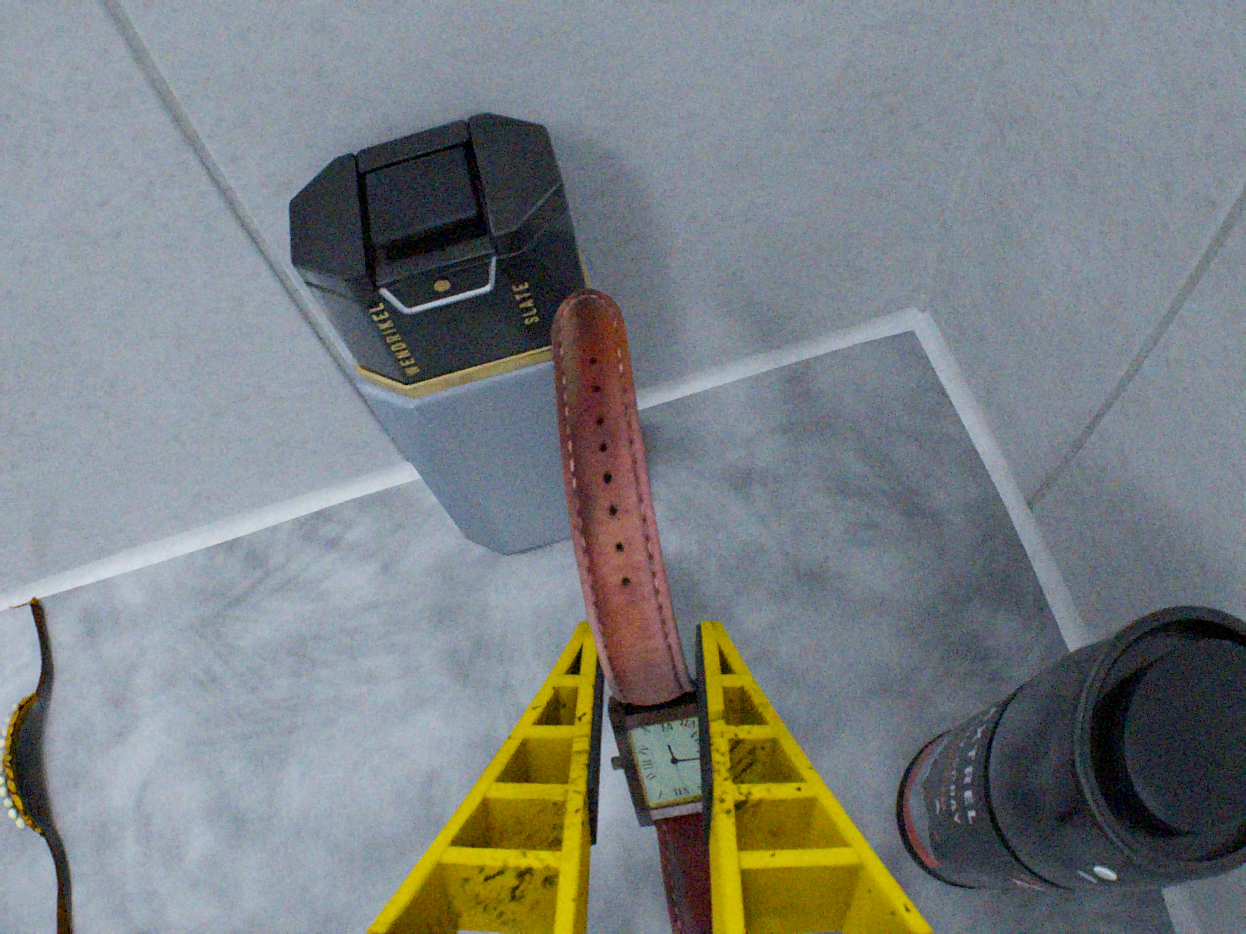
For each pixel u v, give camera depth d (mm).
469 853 123
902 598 285
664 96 206
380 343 190
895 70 217
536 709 154
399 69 178
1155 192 175
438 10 168
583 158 217
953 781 193
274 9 155
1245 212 148
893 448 309
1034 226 232
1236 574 182
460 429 224
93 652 302
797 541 298
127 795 277
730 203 248
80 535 294
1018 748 150
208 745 283
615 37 187
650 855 258
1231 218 154
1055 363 244
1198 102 150
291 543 315
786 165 240
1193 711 122
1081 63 184
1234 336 163
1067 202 212
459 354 200
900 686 273
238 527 318
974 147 249
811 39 202
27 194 168
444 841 125
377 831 267
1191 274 173
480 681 287
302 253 173
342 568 309
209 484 292
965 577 286
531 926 130
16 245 178
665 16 185
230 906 258
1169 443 198
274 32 159
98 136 164
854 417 316
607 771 270
